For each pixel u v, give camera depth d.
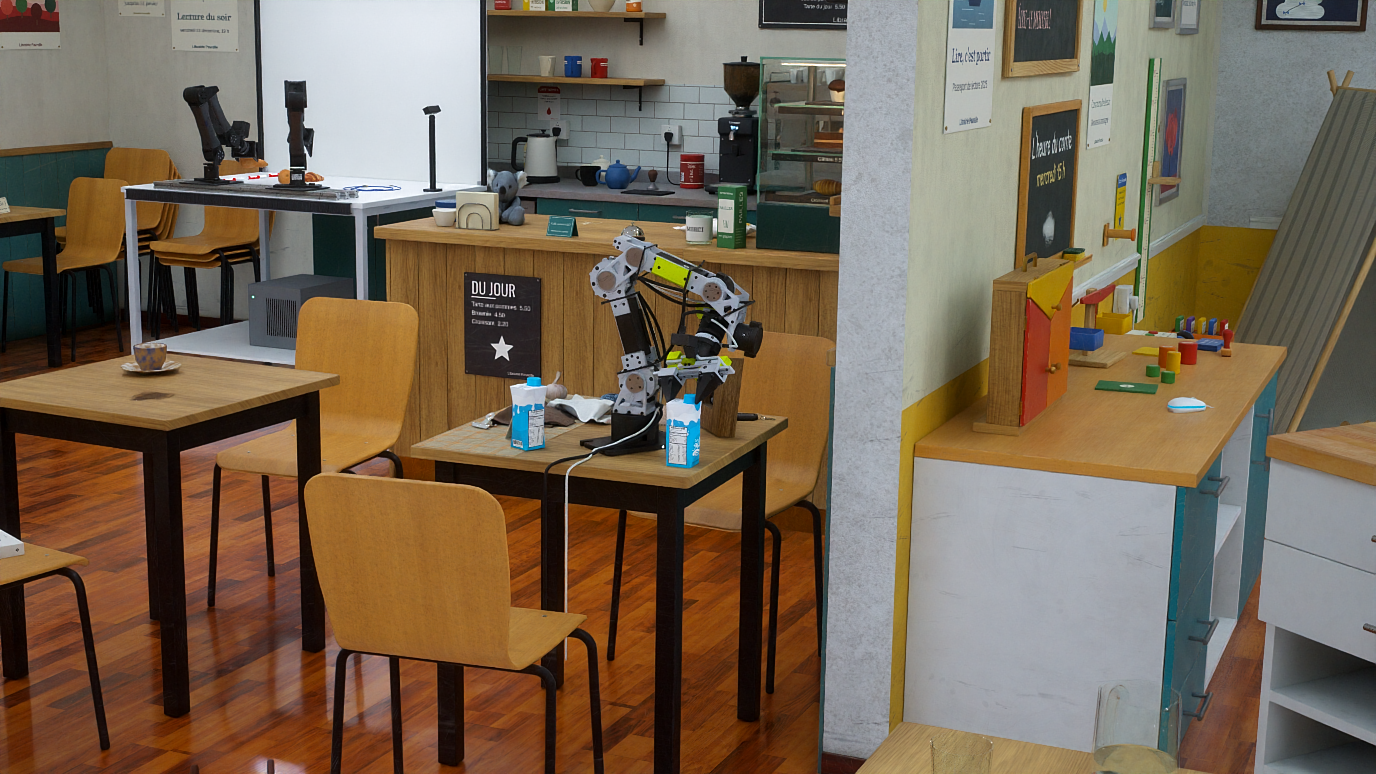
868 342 3.909
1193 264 7.600
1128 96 5.930
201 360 4.932
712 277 3.875
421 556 3.400
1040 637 3.978
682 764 4.186
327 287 8.061
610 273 3.934
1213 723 4.486
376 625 3.495
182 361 4.913
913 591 4.077
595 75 8.491
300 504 4.799
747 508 4.344
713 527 4.596
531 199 8.330
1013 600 3.988
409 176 8.361
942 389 4.190
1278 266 7.099
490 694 4.597
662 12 8.477
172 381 4.646
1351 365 7.282
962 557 4.017
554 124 8.738
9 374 8.501
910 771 2.279
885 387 3.912
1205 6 7.236
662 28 8.491
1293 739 3.521
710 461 3.902
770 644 4.619
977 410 4.364
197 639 4.963
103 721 4.195
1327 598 3.290
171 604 4.348
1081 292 5.426
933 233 4.001
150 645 4.910
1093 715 3.962
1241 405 4.473
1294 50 7.415
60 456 6.963
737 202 6.018
